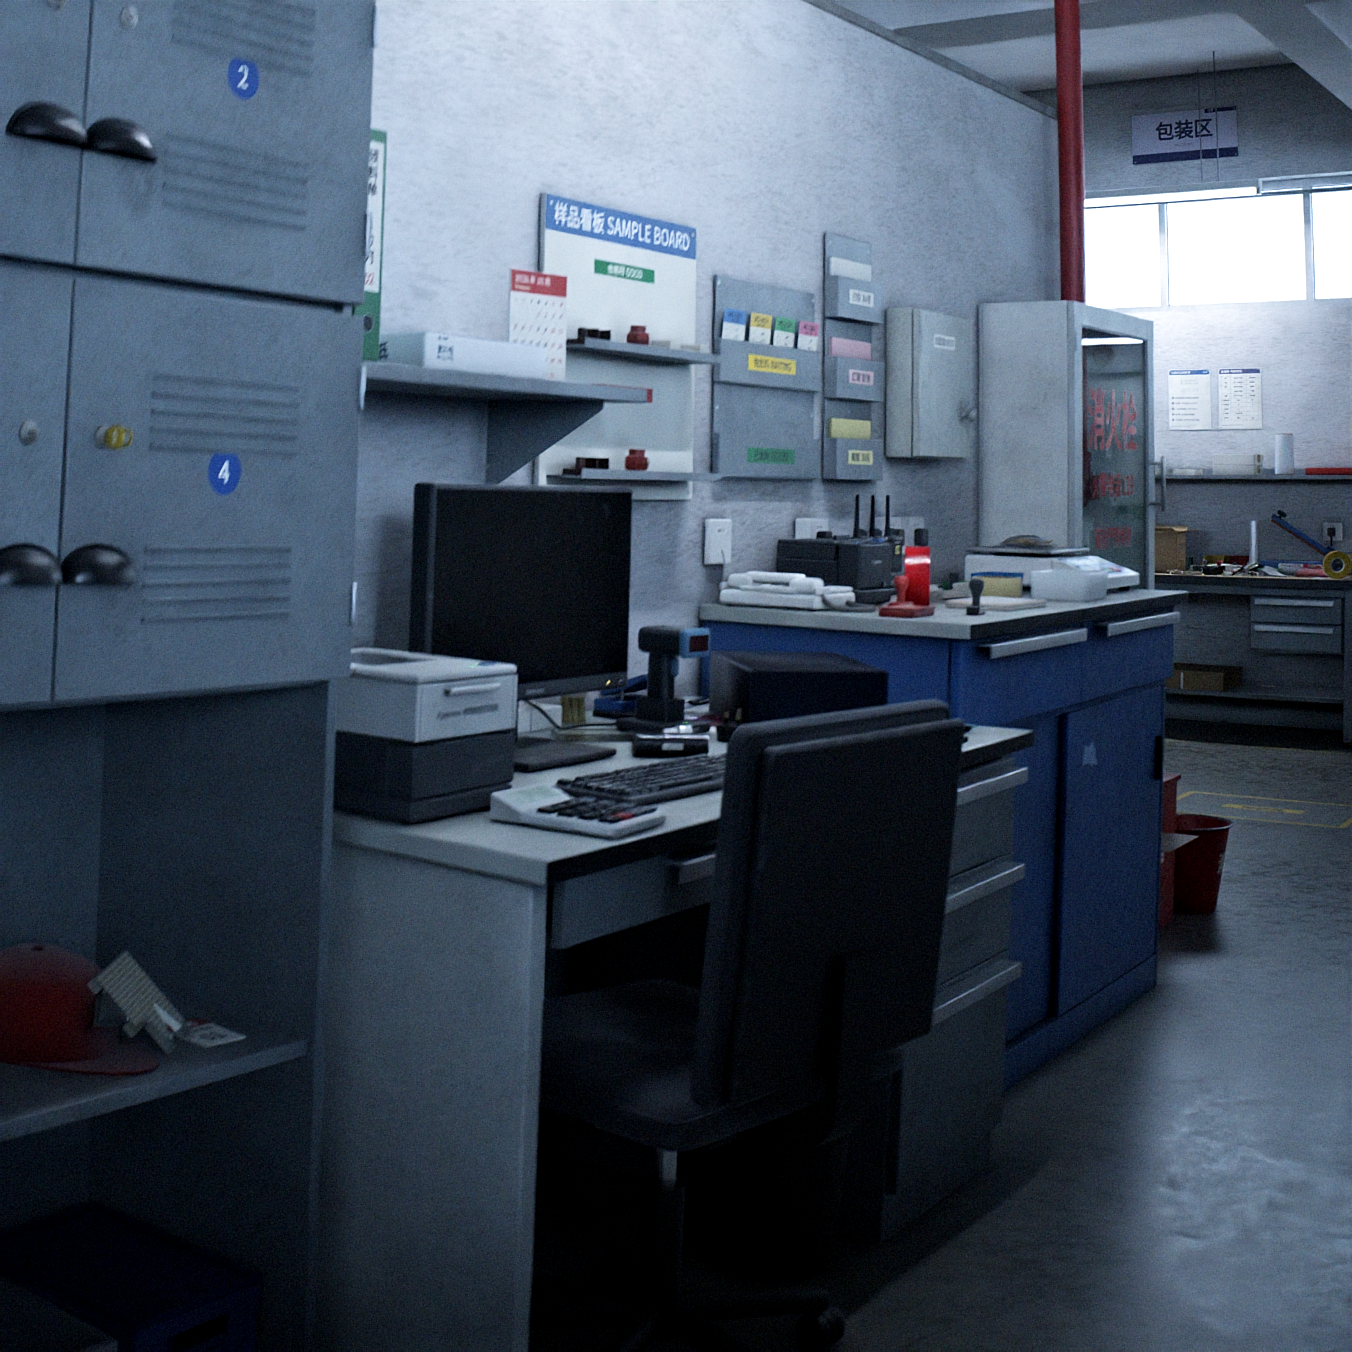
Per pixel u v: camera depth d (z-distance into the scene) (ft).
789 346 12.322
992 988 9.030
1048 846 11.446
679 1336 6.791
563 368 9.511
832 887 6.458
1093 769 11.971
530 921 6.279
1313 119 28.338
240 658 6.353
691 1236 8.464
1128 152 30.365
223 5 6.530
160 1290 6.359
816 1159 7.980
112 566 5.842
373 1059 6.639
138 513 6.049
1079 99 16.376
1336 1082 10.425
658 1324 6.809
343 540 6.806
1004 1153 9.528
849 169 13.343
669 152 11.424
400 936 6.643
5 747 7.178
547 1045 6.919
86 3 6.041
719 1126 6.274
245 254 6.526
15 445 5.682
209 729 7.168
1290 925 14.551
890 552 11.741
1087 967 11.767
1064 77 16.421
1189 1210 8.561
